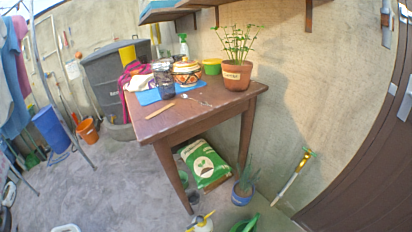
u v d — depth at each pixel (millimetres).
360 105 250
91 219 686
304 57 375
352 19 167
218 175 969
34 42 343
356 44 196
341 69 275
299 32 346
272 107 592
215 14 617
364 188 258
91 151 1354
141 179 1077
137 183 1040
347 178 330
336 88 314
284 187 654
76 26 1093
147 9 625
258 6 417
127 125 1428
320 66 338
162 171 1152
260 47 514
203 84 587
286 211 710
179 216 816
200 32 800
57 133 1199
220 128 1068
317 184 472
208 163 978
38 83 997
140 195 946
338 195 382
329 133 383
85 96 1665
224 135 1056
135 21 1625
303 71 402
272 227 679
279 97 539
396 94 117
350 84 264
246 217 776
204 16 699
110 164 1204
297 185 587
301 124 487
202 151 1067
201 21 742
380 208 156
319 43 305
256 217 548
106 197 889
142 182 1051
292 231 614
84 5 997
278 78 507
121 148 1403
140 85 576
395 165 131
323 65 327
